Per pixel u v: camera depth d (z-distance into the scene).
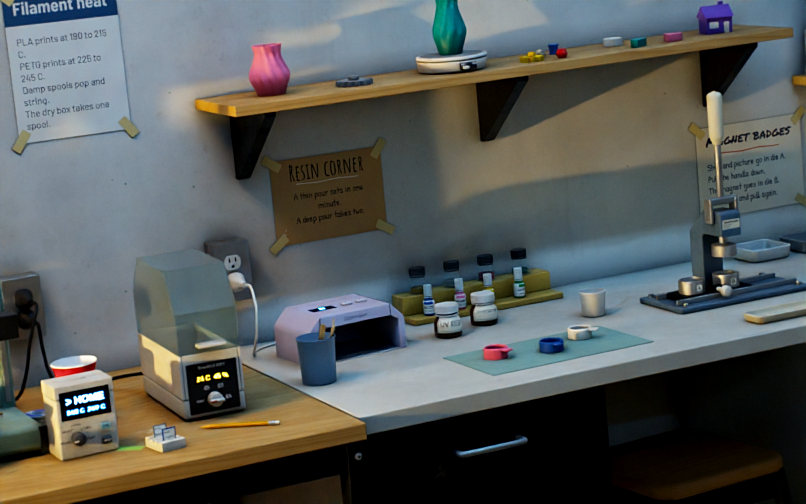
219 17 4.161
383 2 4.306
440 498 3.768
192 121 4.162
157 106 4.128
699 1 4.623
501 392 3.760
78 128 4.065
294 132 4.256
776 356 4.364
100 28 4.060
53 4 4.016
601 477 3.906
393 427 3.677
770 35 4.456
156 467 3.457
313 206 4.291
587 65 4.279
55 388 3.520
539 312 4.319
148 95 4.118
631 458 4.246
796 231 4.803
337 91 4.069
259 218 4.246
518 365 3.896
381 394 3.783
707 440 4.324
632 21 4.558
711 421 4.621
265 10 4.200
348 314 4.053
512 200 4.486
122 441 3.630
